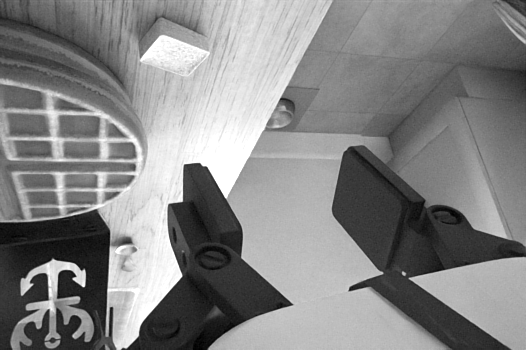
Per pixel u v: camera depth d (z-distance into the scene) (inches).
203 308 4.81
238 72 12.82
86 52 11.25
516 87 77.29
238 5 10.85
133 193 17.87
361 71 73.17
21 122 10.92
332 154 85.63
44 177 13.11
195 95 13.39
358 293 4.49
